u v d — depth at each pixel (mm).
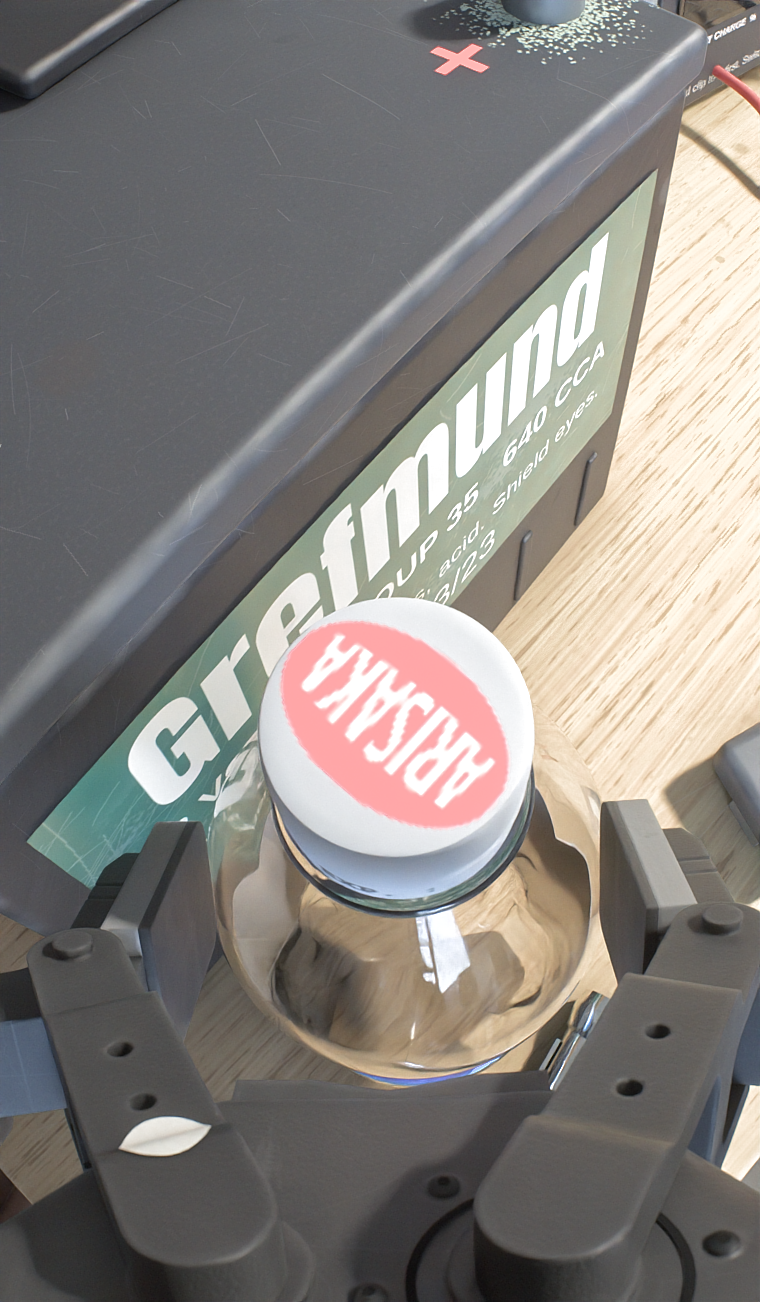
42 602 155
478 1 209
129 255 183
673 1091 85
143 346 173
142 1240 69
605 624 366
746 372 406
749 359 409
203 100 201
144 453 164
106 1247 78
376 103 196
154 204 188
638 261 261
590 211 217
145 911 137
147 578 159
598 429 324
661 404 402
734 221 441
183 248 182
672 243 437
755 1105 297
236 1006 322
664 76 201
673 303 422
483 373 221
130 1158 79
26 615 154
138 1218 72
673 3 387
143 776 201
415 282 176
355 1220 81
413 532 243
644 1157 74
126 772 194
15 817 170
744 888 326
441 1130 92
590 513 384
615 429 341
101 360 173
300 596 212
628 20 206
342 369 170
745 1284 69
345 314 173
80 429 167
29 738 156
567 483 331
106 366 172
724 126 470
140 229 185
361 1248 78
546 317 232
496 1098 96
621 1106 84
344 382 172
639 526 381
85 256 184
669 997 99
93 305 178
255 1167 77
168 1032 100
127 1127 86
